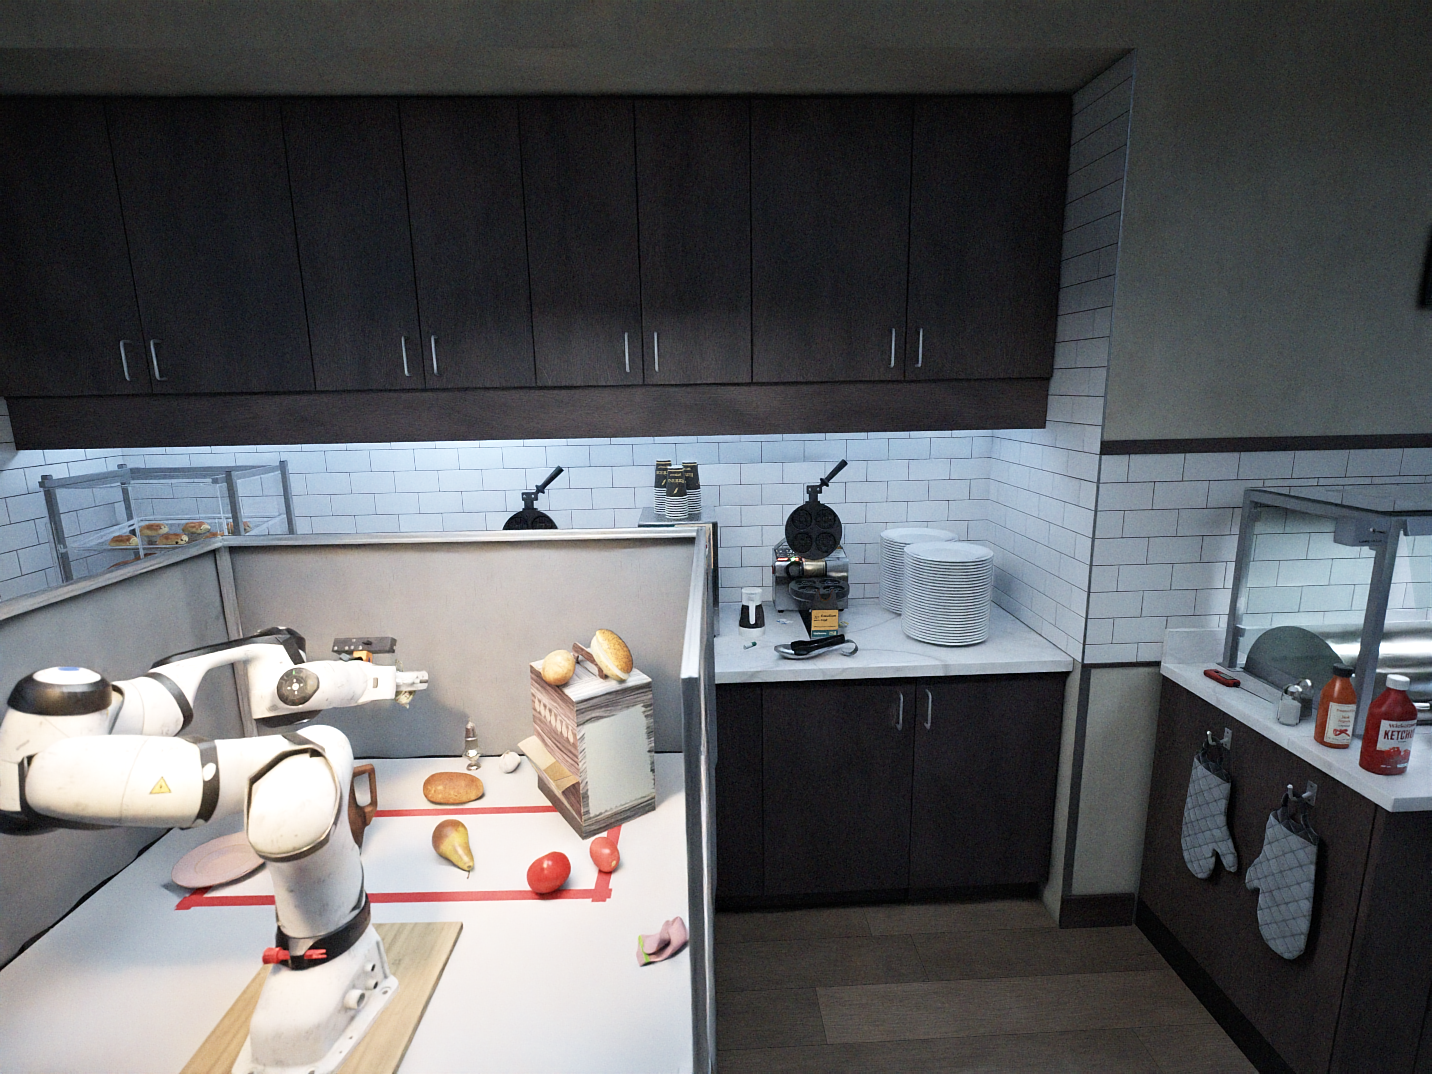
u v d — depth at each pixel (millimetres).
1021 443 2406
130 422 2112
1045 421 2230
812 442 2613
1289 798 1652
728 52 1741
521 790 1646
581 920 1242
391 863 1401
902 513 2680
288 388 2088
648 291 2079
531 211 2023
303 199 1991
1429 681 1687
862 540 2694
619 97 1991
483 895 1307
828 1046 1854
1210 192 1830
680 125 1996
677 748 1809
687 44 1710
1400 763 1465
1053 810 2241
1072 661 2112
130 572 1406
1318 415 1957
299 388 2090
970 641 2207
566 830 1495
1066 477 2126
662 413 2174
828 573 2546
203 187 1974
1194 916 1979
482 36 1688
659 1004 1071
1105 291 1905
